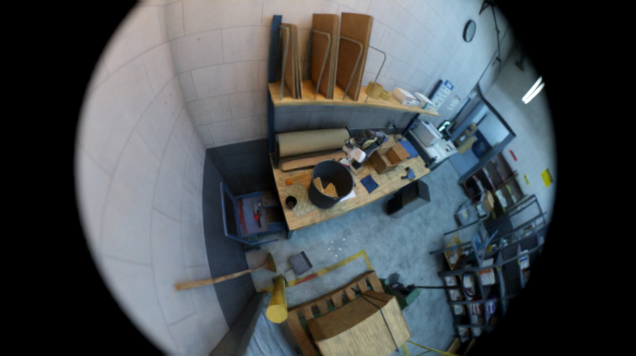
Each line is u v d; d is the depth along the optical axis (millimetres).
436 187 2783
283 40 532
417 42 747
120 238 107
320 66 653
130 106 185
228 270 765
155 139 347
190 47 393
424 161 1874
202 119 767
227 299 535
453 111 2123
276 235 1612
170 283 220
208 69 544
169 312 134
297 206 1030
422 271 1562
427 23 578
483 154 5234
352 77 714
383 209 2144
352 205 1131
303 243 1625
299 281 1290
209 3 263
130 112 190
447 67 1039
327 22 422
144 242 194
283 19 487
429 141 1763
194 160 733
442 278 1471
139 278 110
